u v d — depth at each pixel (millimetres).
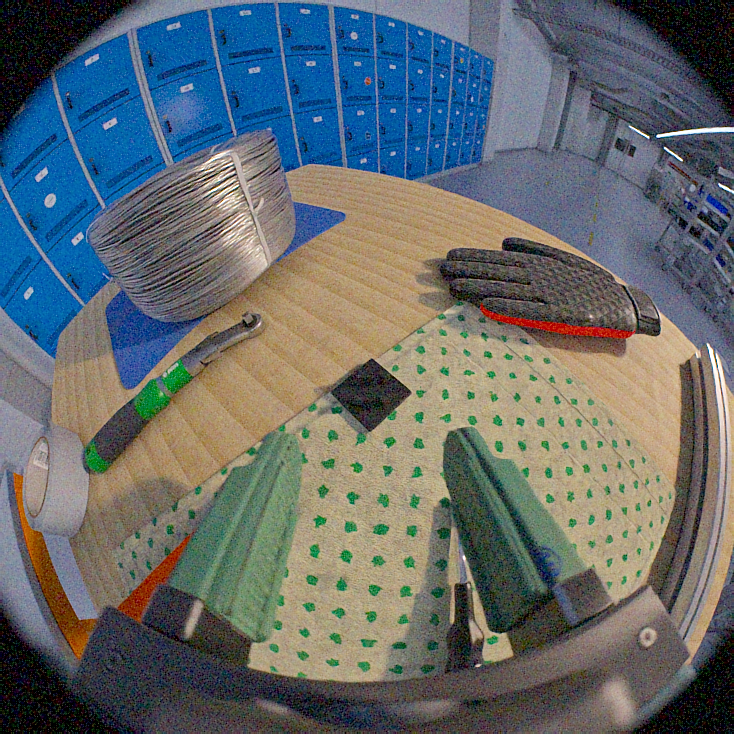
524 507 53
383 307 217
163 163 714
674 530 91
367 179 405
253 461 74
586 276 193
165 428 163
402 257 256
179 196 116
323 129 1226
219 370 190
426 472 144
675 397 155
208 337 183
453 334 197
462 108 1856
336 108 1151
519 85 2672
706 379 132
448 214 315
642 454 132
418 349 190
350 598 107
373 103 1277
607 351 188
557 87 3191
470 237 280
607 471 131
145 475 142
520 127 3901
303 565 117
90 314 264
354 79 1027
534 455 144
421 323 206
